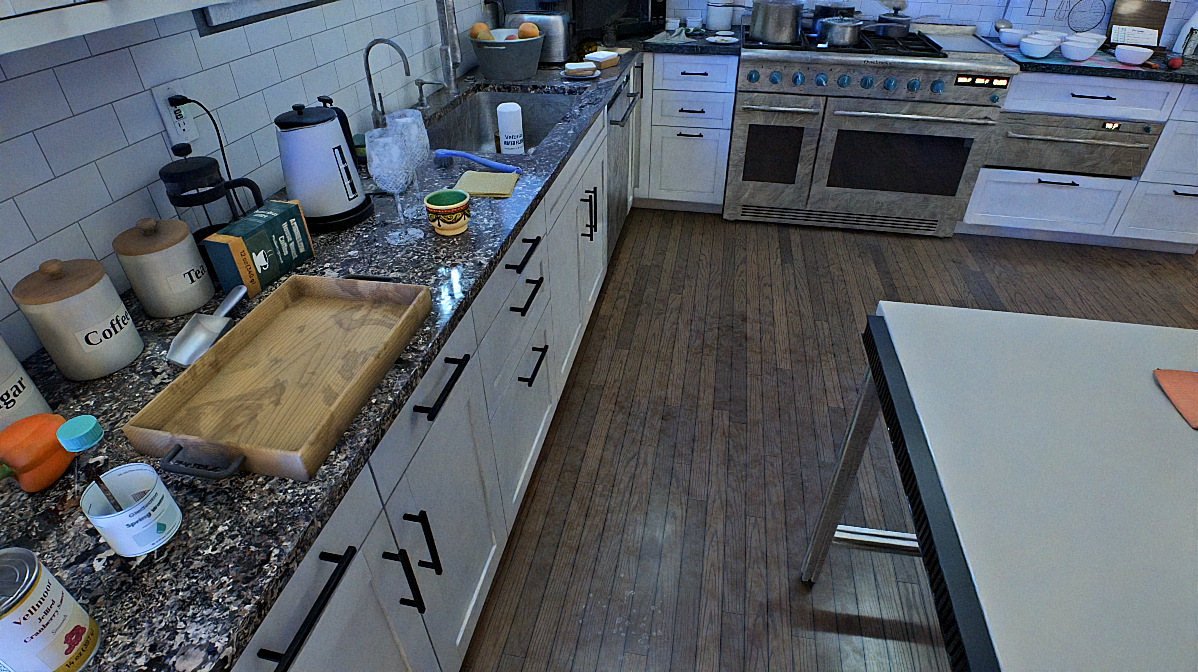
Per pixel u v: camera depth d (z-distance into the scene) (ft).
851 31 9.044
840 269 9.650
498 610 5.055
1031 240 10.458
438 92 7.140
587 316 7.800
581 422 6.887
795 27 9.194
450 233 4.029
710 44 9.400
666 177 10.822
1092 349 3.274
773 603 5.078
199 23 3.838
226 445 2.300
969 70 8.604
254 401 2.683
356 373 2.840
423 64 6.809
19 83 2.803
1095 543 2.269
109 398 2.737
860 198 10.166
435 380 3.423
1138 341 3.329
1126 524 2.335
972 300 8.882
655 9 9.989
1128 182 9.297
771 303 8.856
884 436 6.648
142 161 3.532
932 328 3.452
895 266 9.720
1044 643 1.960
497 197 4.559
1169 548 2.237
